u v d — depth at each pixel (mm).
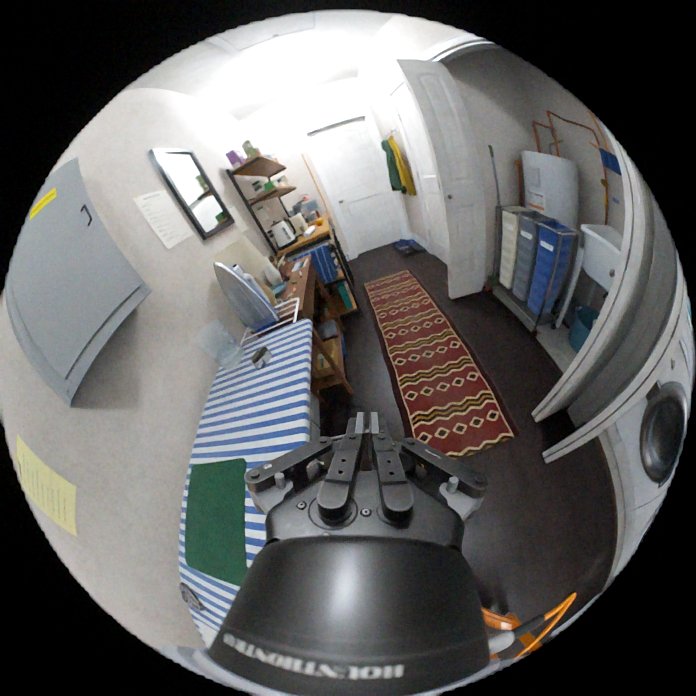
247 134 1427
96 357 229
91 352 201
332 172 2097
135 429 318
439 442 1013
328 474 85
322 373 1373
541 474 651
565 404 711
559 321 1024
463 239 1245
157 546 214
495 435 897
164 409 423
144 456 315
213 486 335
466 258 1364
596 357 381
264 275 1264
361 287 2337
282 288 1060
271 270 1125
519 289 1162
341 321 1892
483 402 1042
